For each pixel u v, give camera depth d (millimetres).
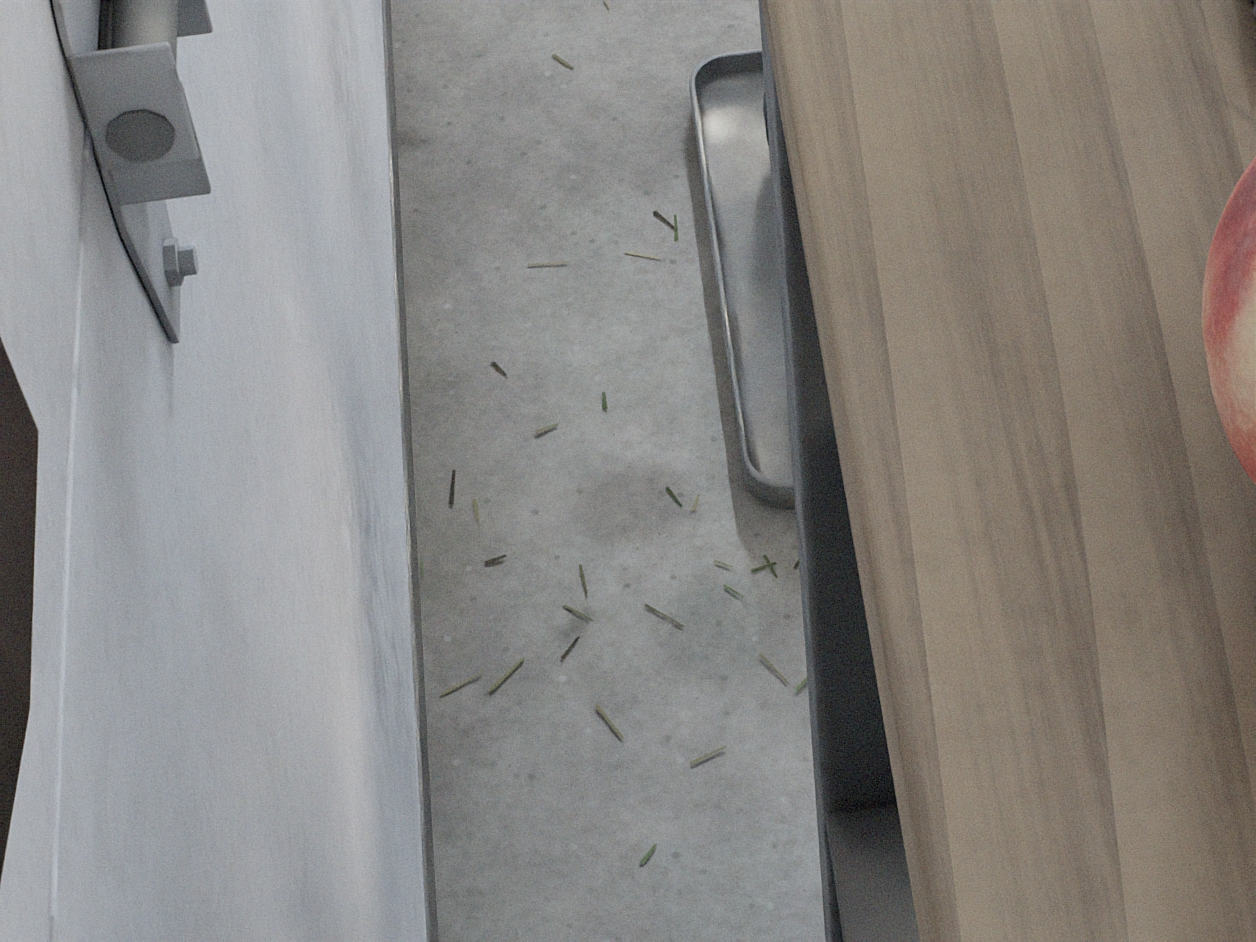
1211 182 548
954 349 528
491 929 1227
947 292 536
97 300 644
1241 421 458
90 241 644
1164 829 462
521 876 1241
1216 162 551
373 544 1160
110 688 606
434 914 1197
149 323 707
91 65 637
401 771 1159
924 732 477
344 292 1167
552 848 1249
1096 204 547
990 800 468
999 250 542
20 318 561
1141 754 471
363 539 1126
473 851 1251
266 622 842
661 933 1219
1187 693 478
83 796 567
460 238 1477
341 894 931
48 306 590
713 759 1270
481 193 1495
